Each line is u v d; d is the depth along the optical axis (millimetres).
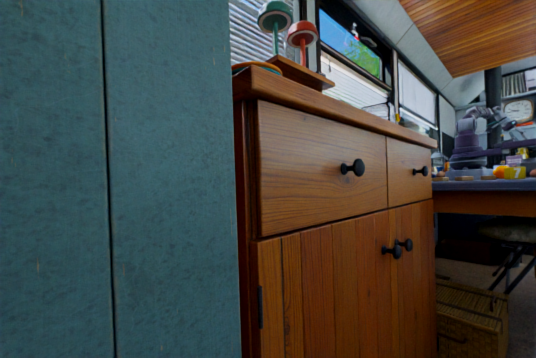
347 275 441
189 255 210
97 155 166
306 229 368
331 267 405
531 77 3263
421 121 2318
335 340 412
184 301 206
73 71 158
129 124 180
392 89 1713
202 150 220
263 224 303
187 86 211
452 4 1489
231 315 239
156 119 193
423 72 2214
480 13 1578
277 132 323
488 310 977
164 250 196
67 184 155
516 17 1630
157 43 195
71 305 155
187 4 213
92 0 165
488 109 1273
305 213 361
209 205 224
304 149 362
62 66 154
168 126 199
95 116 165
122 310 174
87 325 160
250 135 314
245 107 309
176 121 204
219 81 234
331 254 406
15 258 138
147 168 188
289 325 331
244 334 316
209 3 228
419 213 752
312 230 371
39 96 146
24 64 142
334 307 412
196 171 216
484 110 1253
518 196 788
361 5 1353
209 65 227
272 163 315
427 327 790
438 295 1113
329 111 383
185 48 211
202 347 217
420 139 721
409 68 2024
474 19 1635
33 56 145
